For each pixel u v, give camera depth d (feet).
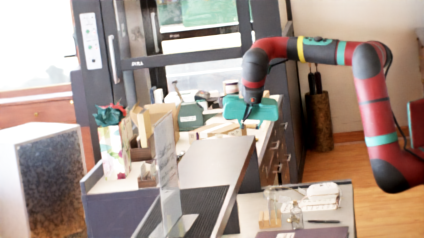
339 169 26.442
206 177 11.660
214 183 11.344
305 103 29.135
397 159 11.907
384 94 11.894
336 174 25.981
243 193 13.710
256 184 13.669
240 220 12.506
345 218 12.048
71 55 25.296
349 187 13.366
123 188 14.240
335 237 11.126
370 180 25.003
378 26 28.523
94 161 27.542
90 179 14.453
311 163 27.451
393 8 28.389
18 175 19.487
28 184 19.656
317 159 27.811
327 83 28.965
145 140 15.750
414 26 28.416
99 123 14.699
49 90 27.343
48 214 20.010
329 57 12.551
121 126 14.873
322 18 28.650
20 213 19.689
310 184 13.597
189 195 10.885
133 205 14.105
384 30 28.526
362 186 24.558
